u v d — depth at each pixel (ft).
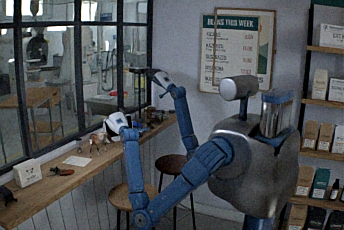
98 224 6.637
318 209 6.622
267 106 3.780
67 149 5.362
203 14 7.304
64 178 4.348
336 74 6.345
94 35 39.416
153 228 6.196
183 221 8.484
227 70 7.437
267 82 7.102
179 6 7.563
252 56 7.073
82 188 5.957
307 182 6.433
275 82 7.049
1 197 3.473
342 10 5.881
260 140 3.847
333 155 5.920
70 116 18.607
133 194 4.448
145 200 4.467
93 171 4.729
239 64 7.265
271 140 3.813
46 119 17.771
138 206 4.389
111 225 7.204
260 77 7.145
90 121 11.854
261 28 6.812
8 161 11.521
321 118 6.765
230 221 8.493
